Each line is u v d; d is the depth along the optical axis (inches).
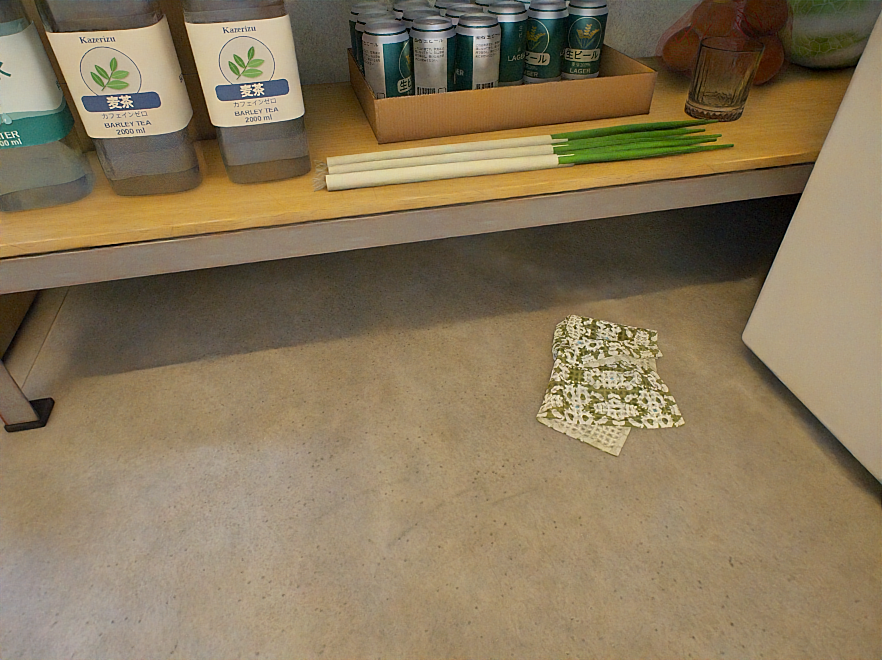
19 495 25.93
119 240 24.27
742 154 28.96
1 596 22.36
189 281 38.90
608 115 32.95
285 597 22.14
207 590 22.40
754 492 25.38
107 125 24.02
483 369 31.75
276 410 29.66
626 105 32.84
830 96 35.47
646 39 44.26
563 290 37.36
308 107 35.57
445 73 32.05
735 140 30.37
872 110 21.47
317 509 25.10
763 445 27.38
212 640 20.96
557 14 34.14
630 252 40.76
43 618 21.68
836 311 24.36
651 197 28.43
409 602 21.90
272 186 27.06
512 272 39.07
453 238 42.67
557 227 43.66
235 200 26.01
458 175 27.13
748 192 29.53
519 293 37.19
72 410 29.91
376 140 31.23
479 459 27.03
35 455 27.67
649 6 42.76
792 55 39.58
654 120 32.83
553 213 27.79
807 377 26.46
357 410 29.56
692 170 28.23
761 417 28.73
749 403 29.46
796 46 38.81
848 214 23.11
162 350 33.46
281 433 28.46
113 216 25.04
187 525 24.61
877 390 23.02
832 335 24.75
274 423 28.98
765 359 28.95
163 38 23.33
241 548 23.74
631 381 29.80
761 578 22.39
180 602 22.06
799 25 37.62
